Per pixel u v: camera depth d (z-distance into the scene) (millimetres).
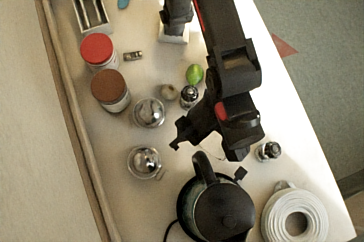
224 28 422
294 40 1879
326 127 1765
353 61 1863
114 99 722
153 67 858
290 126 833
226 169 803
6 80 440
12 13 559
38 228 382
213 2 421
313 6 1939
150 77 852
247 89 437
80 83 843
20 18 602
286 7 1929
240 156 546
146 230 765
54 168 524
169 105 836
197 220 564
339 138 1753
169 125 824
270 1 1935
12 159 379
